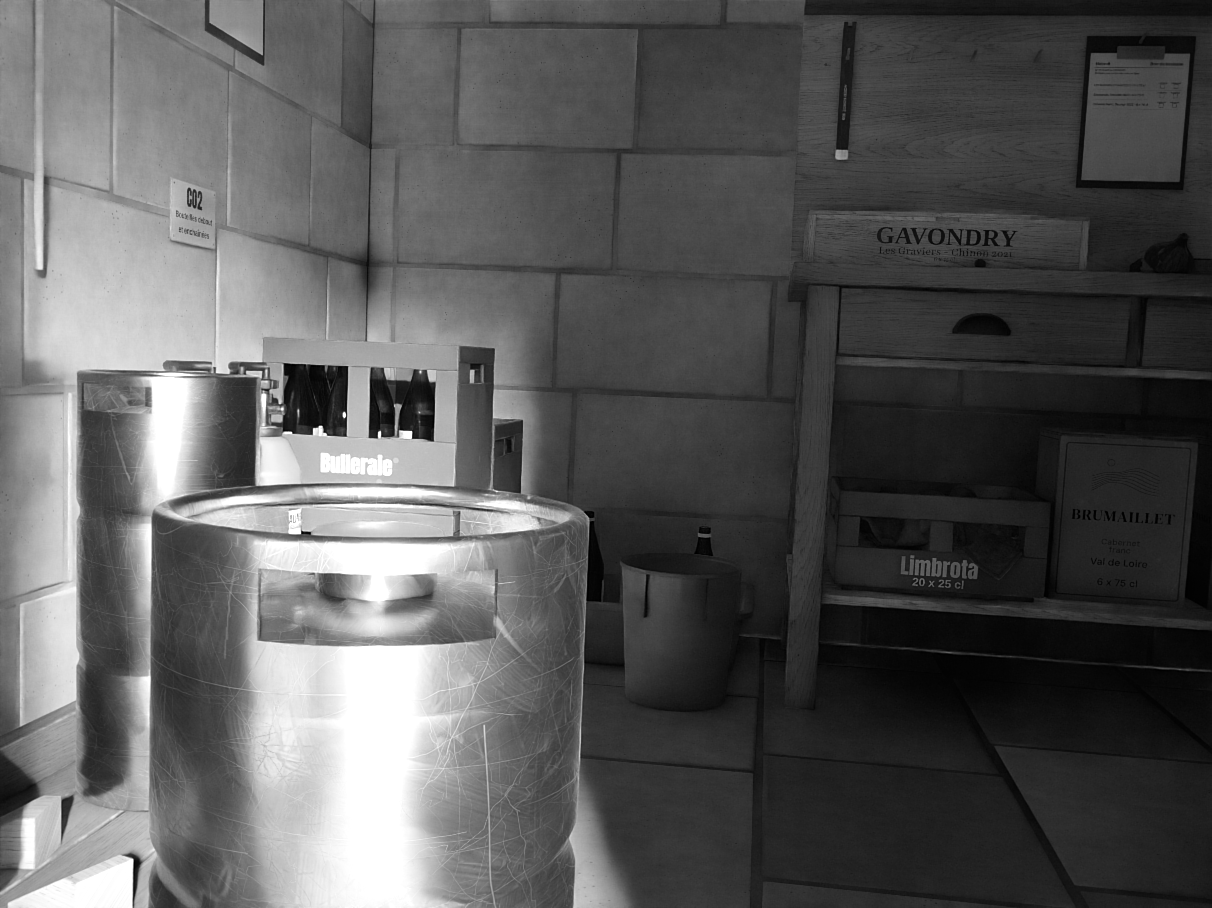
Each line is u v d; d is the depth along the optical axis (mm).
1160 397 2633
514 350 2834
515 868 573
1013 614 2168
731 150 2726
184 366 1909
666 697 2176
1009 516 2203
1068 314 2099
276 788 530
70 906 1166
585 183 2776
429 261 2846
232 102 2116
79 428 1493
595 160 2768
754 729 2095
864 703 2290
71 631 1709
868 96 2645
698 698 2181
